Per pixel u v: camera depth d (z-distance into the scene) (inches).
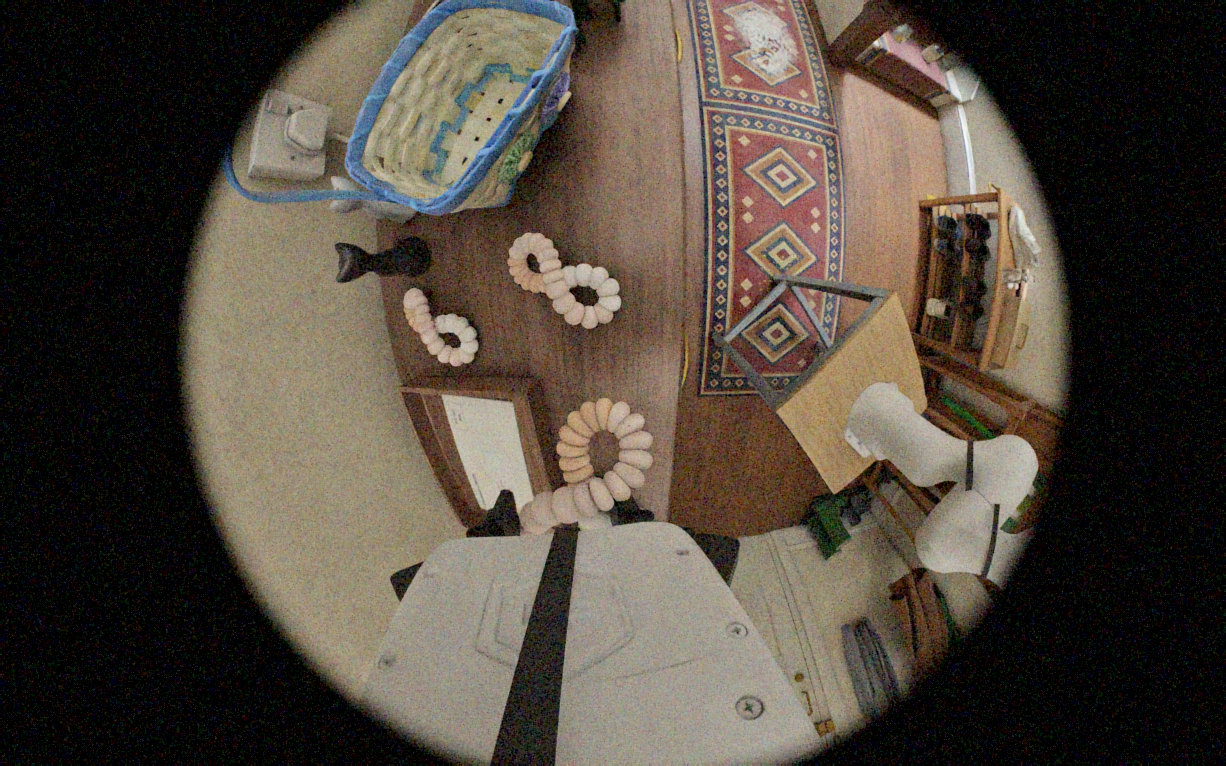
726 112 30.22
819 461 19.98
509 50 5.34
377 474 10.46
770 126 30.11
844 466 20.11
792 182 32.85
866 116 25.86
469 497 14.30
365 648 4.69
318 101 3.90
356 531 7.91
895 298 14.90
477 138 8.18
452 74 5.42
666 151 8.17
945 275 30.39
